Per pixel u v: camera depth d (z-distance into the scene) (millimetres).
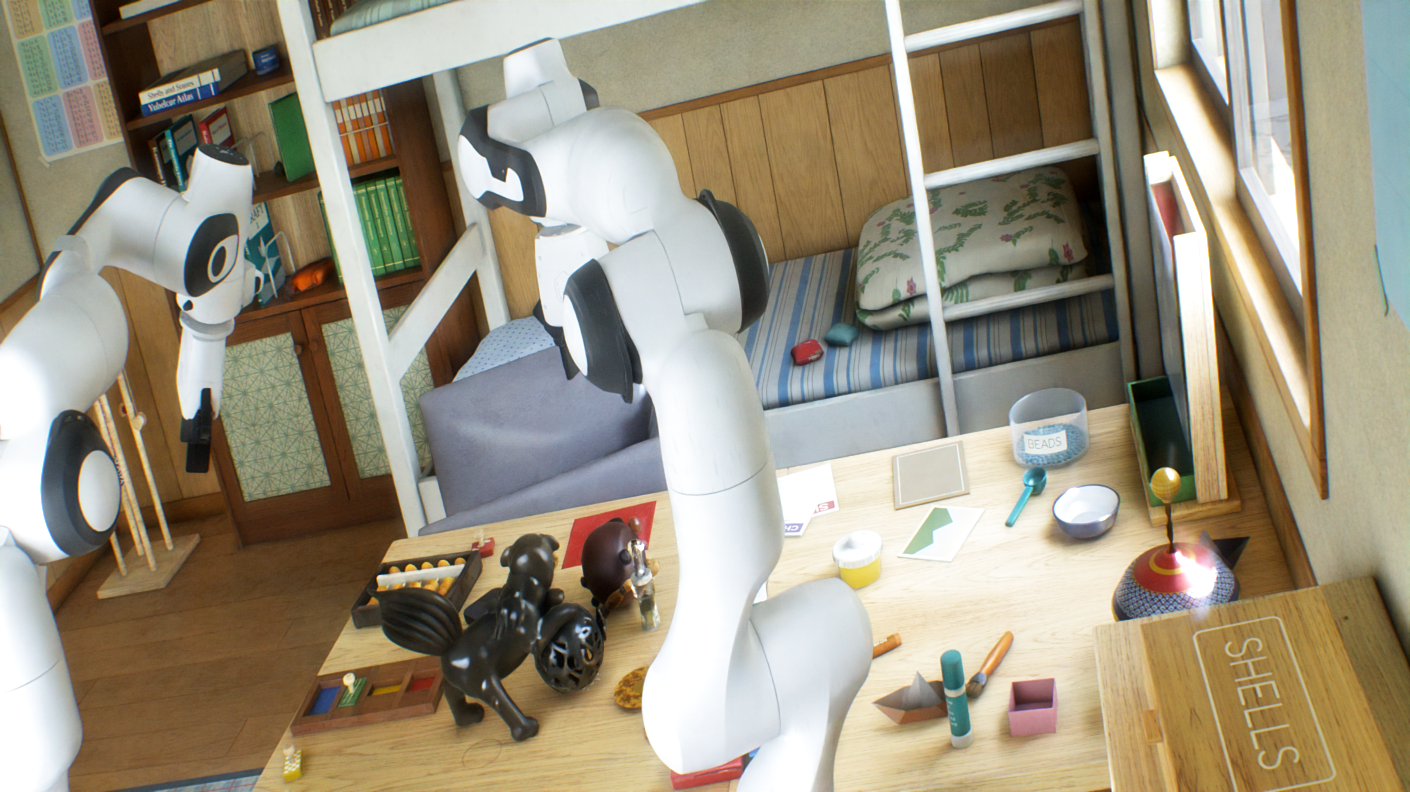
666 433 1469
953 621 2146
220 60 4722
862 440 3874
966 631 2117
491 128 1789
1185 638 1362
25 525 1518
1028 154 3555
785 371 3983
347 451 4907
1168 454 2327
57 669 1524
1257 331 2033
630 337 1474
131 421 5034
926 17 4501
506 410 3497
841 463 2636
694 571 1499
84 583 5198
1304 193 1579
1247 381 2267
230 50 4835
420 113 4741
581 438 3482
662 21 4621
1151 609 1819
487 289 4909
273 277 4903
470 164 1799
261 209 4872
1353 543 1561
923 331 3963
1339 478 1602
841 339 3999
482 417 3501
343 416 4872
